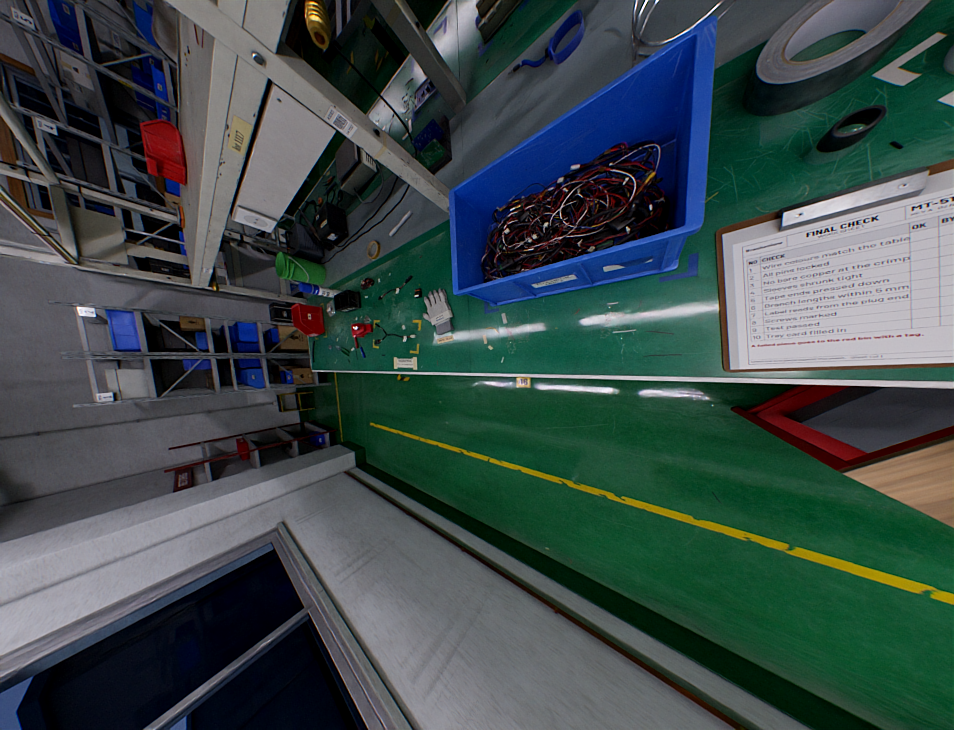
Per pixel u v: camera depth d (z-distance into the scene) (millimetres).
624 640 1037
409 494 2210
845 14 273
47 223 2326
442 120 658
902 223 275
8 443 2214
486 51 575
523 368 607
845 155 294
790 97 300
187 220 883
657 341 431
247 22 276
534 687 896
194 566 1493
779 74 290
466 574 1377
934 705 707
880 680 762
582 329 508
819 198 302
